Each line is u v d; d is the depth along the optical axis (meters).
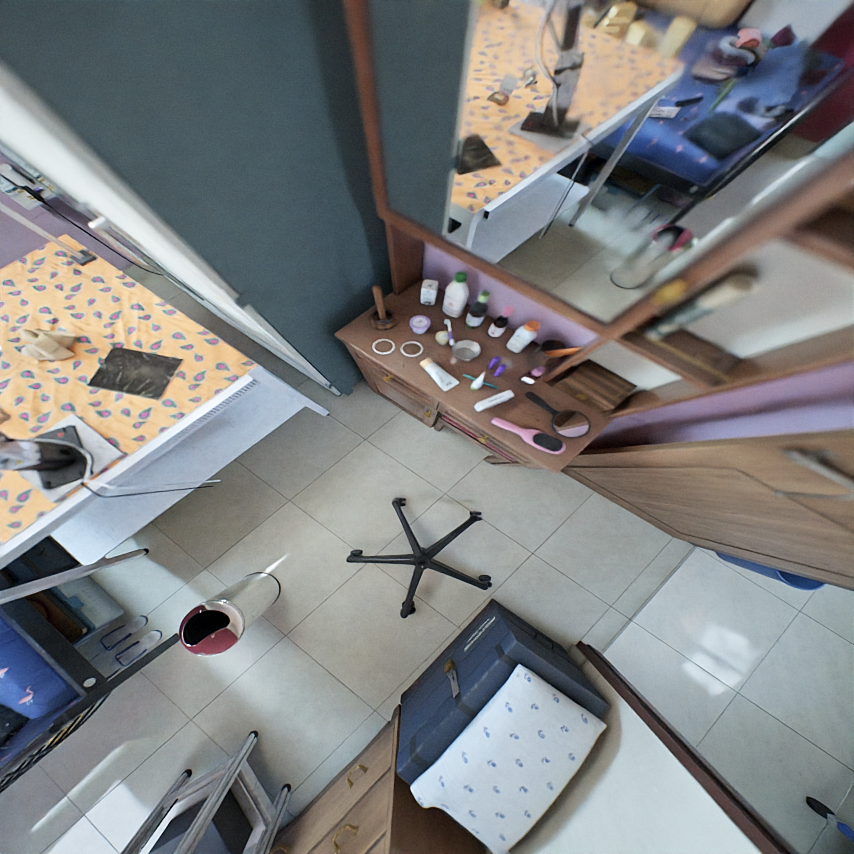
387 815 0.868
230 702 1.274
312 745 1.235
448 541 1.292
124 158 0.367
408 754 0.976
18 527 0.726
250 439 1.330
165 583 1.392
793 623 1.341
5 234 1.320
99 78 0.310
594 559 1.411
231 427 1.345
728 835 0.658
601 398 0.760
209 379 0.823
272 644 1.328
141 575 1.401
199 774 1.212
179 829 1.000
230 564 1.412
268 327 0.774
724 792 0.717
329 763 1.220
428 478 1.510
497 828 0.832
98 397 0.811
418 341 0.882
